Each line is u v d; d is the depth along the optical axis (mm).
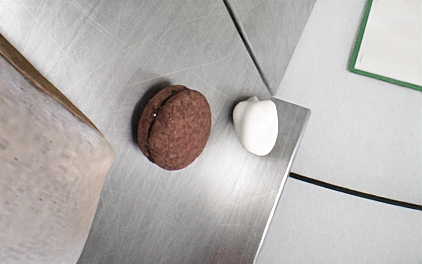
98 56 104
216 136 242
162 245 174
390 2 524
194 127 145
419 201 344
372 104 427
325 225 333
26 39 66
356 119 415
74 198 60
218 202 274
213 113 228
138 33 127
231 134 275
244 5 261
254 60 328
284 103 375
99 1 98
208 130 161
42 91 55
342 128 408
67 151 58
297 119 362
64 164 56
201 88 201
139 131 129
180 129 136
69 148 59
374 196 327
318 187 362
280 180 319
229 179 293
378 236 321
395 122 409
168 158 132
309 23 515
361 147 391
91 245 101
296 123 359
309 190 360
